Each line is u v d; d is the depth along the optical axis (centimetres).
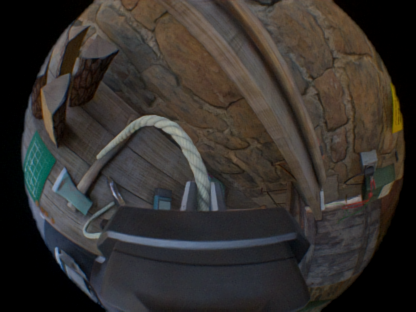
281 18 24.1
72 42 18.7
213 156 72.4
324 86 33.6
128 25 30.6
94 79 30.5
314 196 33.9
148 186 54.0
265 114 19.1
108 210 41.1
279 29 26.8
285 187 81.3
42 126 26.1
